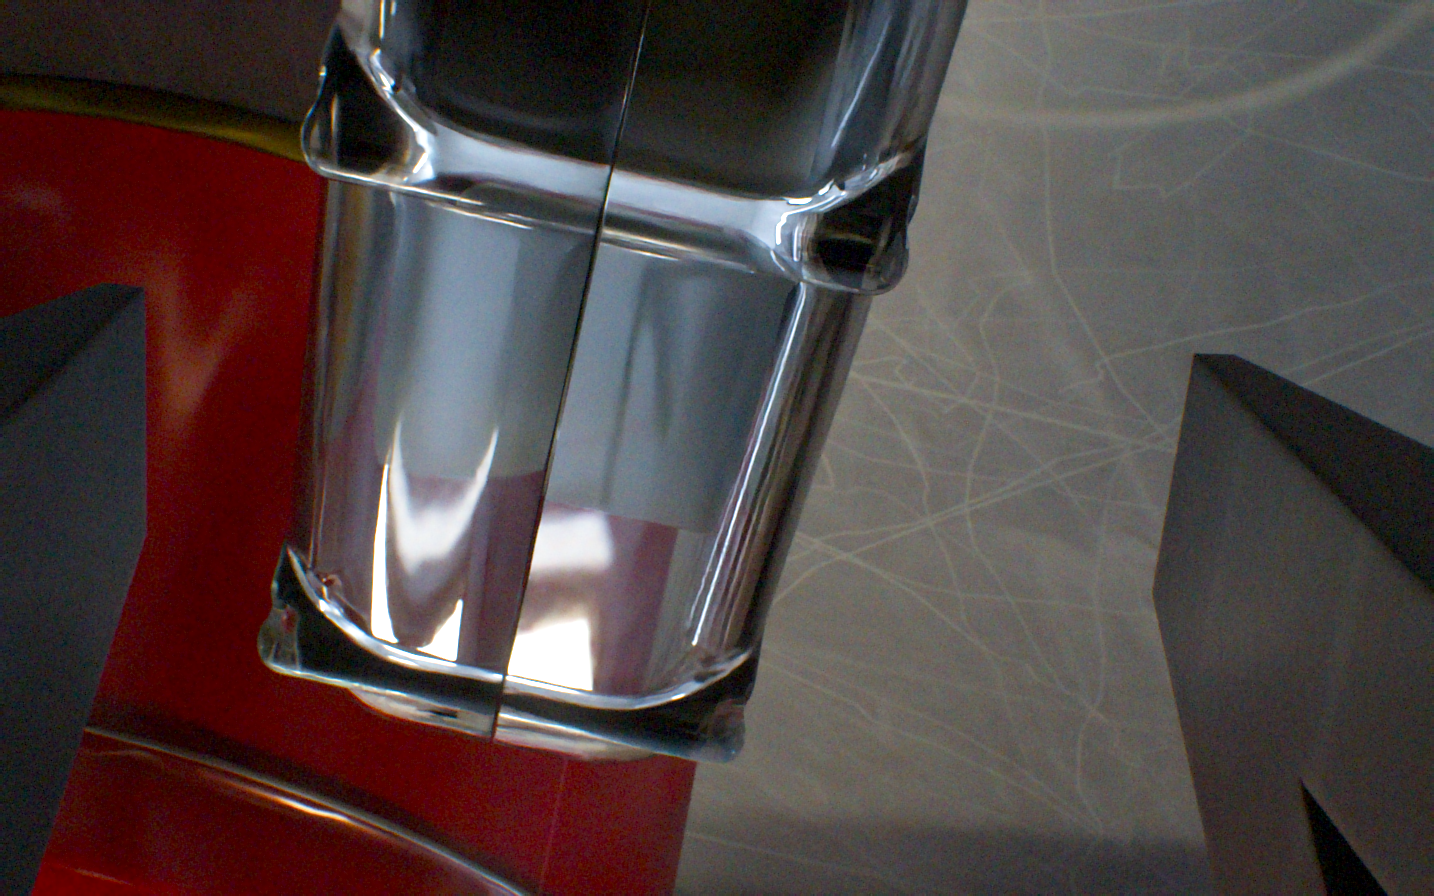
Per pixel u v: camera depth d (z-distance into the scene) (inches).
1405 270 9.97
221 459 9.72
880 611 12.65
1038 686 13.01
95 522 4.29
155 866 9.09
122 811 9.13
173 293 9.93
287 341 9.96
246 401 9.83
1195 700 4.44
